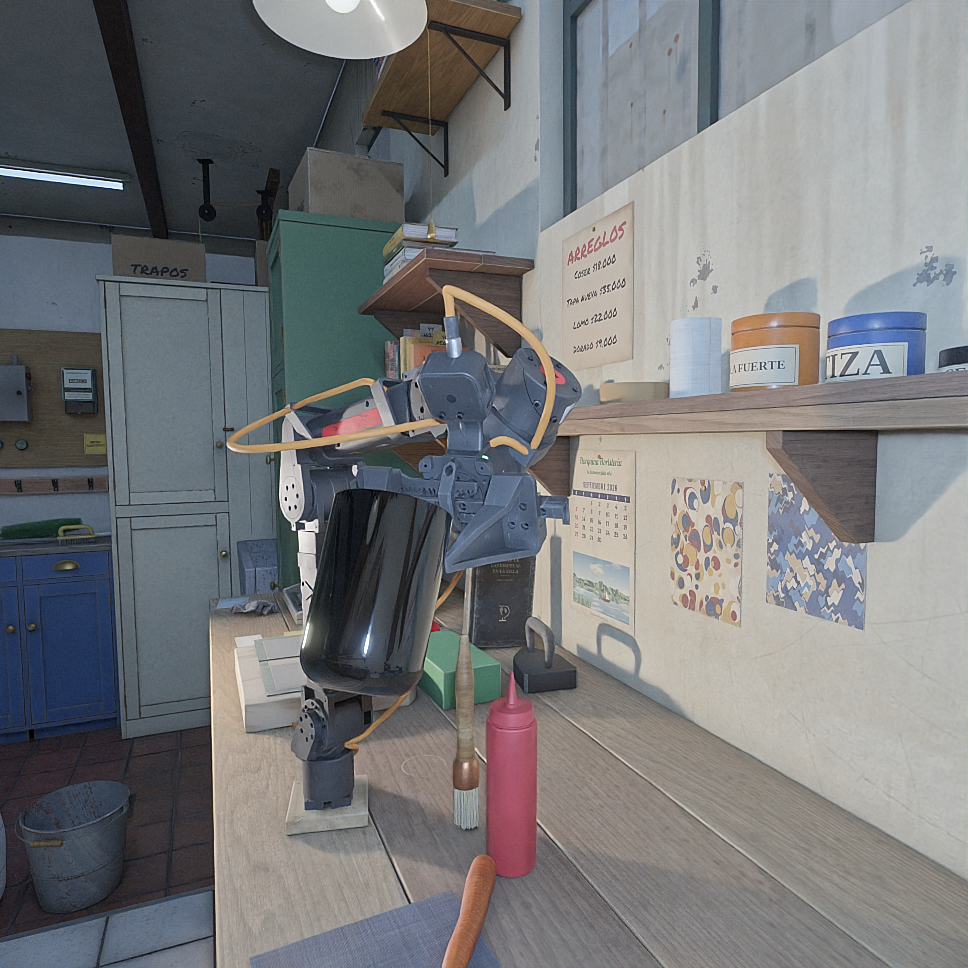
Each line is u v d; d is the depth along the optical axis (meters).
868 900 0.641
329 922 0.619
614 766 0.907
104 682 3.127
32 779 2.697
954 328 0.665
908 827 0.728
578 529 1.352
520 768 0.669
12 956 1.766
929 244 0.684
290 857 0.716
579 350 1.322
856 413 0.574
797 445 0.696
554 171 1.468
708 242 0.980
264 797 0.837
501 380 0.525
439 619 1.660
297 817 0.761
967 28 0.643
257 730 1.025
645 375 1.132
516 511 0.455
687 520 1.044
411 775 0.888
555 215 1.476
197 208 5.269
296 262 2.015
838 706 0.805
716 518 0.984
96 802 2.146
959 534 0.667
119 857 2.026
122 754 2.906
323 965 0.565
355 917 0.625
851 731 0.790
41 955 1.769
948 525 0.677
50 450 3.365
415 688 1.147
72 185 4.775
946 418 0.505
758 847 0.725
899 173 0.711
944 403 0.506
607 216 1.215
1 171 4.308
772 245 0.871
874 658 0.758
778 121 0.855
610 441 1.237
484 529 0.427
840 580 0.794
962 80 0.649
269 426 3.216
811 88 0.808
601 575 1.278
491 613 1.411
